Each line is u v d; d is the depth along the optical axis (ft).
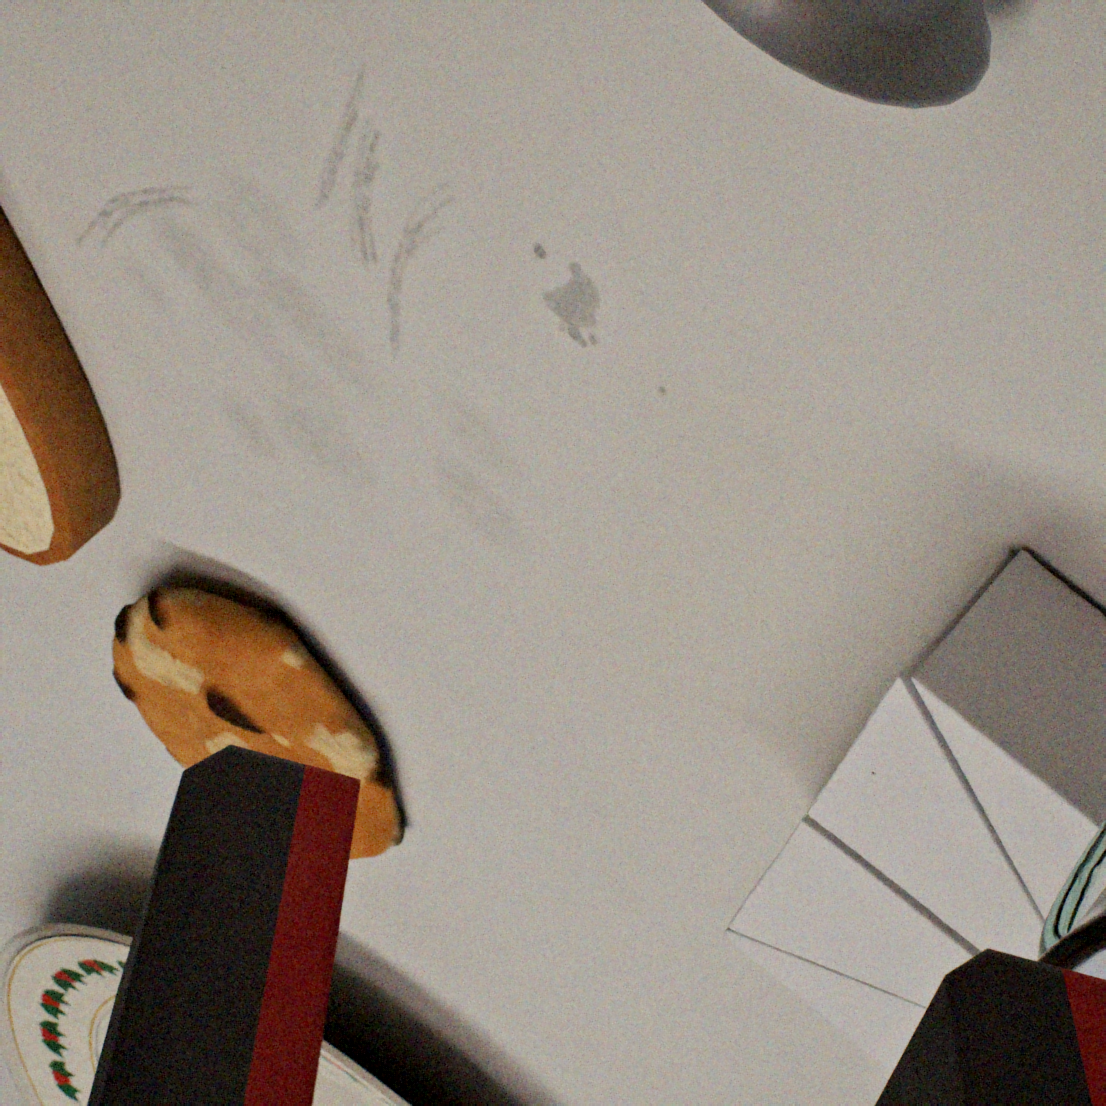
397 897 1.665
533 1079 1.710
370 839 1.581
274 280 1.316
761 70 1.020
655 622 1.298
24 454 1.498
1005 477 1.079
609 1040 1.609
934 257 1.025
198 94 1.257
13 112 1.367
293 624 1.526
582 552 1.299
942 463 1.097
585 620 1.336
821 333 1.092
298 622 1.521
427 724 1.503
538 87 1.105
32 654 1.775
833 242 1.054
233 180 1.284
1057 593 1.088
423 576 1.405
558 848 1.499
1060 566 1.092
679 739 1.351
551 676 1.389
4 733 1.890
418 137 1.175
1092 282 0.983
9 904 2.102
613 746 1.395
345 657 1.513
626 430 1.216
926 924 1.158
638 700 1.352
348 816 0.477
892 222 1.027
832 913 1.199
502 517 1.323
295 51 1.191
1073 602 1.087
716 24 1.019
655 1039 1.572
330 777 0.485
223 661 1.531
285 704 1.531
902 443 1.104
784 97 1.021
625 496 1.248
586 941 1.548
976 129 0.971
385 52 1.152
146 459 1.511
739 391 1.148
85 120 1.331
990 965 0.499
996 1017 0.486
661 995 1.533
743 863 1.388
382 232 1.236
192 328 1.392
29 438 1.483
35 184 1.398
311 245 1.278
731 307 1.117
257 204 1.284
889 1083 0.518
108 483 1.535
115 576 1.627
